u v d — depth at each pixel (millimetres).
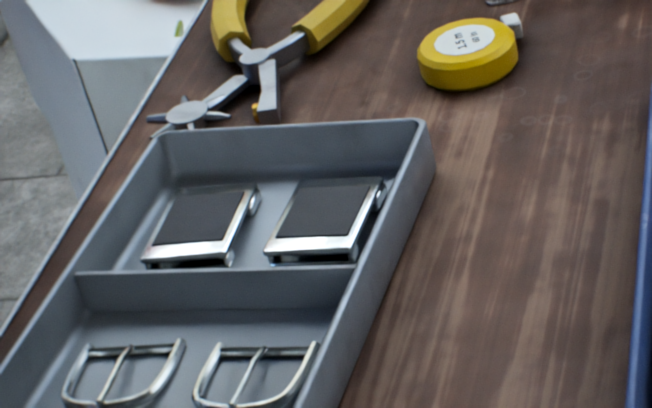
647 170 747
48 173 2467
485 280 763
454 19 988
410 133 842
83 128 1341
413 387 710
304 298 763
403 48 970
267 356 740
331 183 832
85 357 763
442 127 886
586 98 881
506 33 920
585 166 826
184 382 738
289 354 736
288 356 737
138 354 761
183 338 766
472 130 877
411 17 1001
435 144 873
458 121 888
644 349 660
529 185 822
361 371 726
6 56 2838
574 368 699
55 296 772
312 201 820
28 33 1422
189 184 881
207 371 734
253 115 913
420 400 702
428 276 775
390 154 852
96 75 1247
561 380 694
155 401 731
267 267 760
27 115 2638
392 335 743
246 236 828
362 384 718
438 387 706
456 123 886
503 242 786
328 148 859
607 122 857
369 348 738
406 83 934
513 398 691
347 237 788
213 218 825
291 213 814
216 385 732
